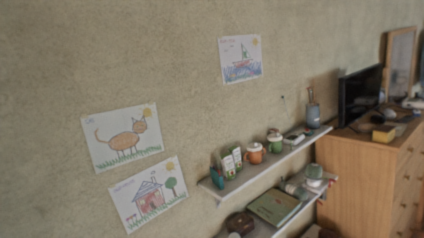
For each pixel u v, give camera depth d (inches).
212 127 39.75
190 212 39.65
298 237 66.47
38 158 25.02
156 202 35.04
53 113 25.23
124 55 28.90
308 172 52.05
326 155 59.30
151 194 34.29
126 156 31.02
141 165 32.64
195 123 37.37
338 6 60.14
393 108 66.39
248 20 41.09
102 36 27.04
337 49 63.45
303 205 48.24
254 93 45.10
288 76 51.22
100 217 30.19
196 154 38.49
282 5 46.21
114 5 27.32
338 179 58.76
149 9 29.94
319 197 52.82
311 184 52.23
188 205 39.13
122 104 29.69
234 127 43.11
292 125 55.33
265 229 43.69
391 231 54.84
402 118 56.53
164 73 32.64
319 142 59.72
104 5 26.67
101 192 29.77
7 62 22.29
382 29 81.99
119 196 31.27
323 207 65.58
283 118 52.54
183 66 34.37
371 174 51.62
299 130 54.22
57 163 26.20
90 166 28.45
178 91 34.50
